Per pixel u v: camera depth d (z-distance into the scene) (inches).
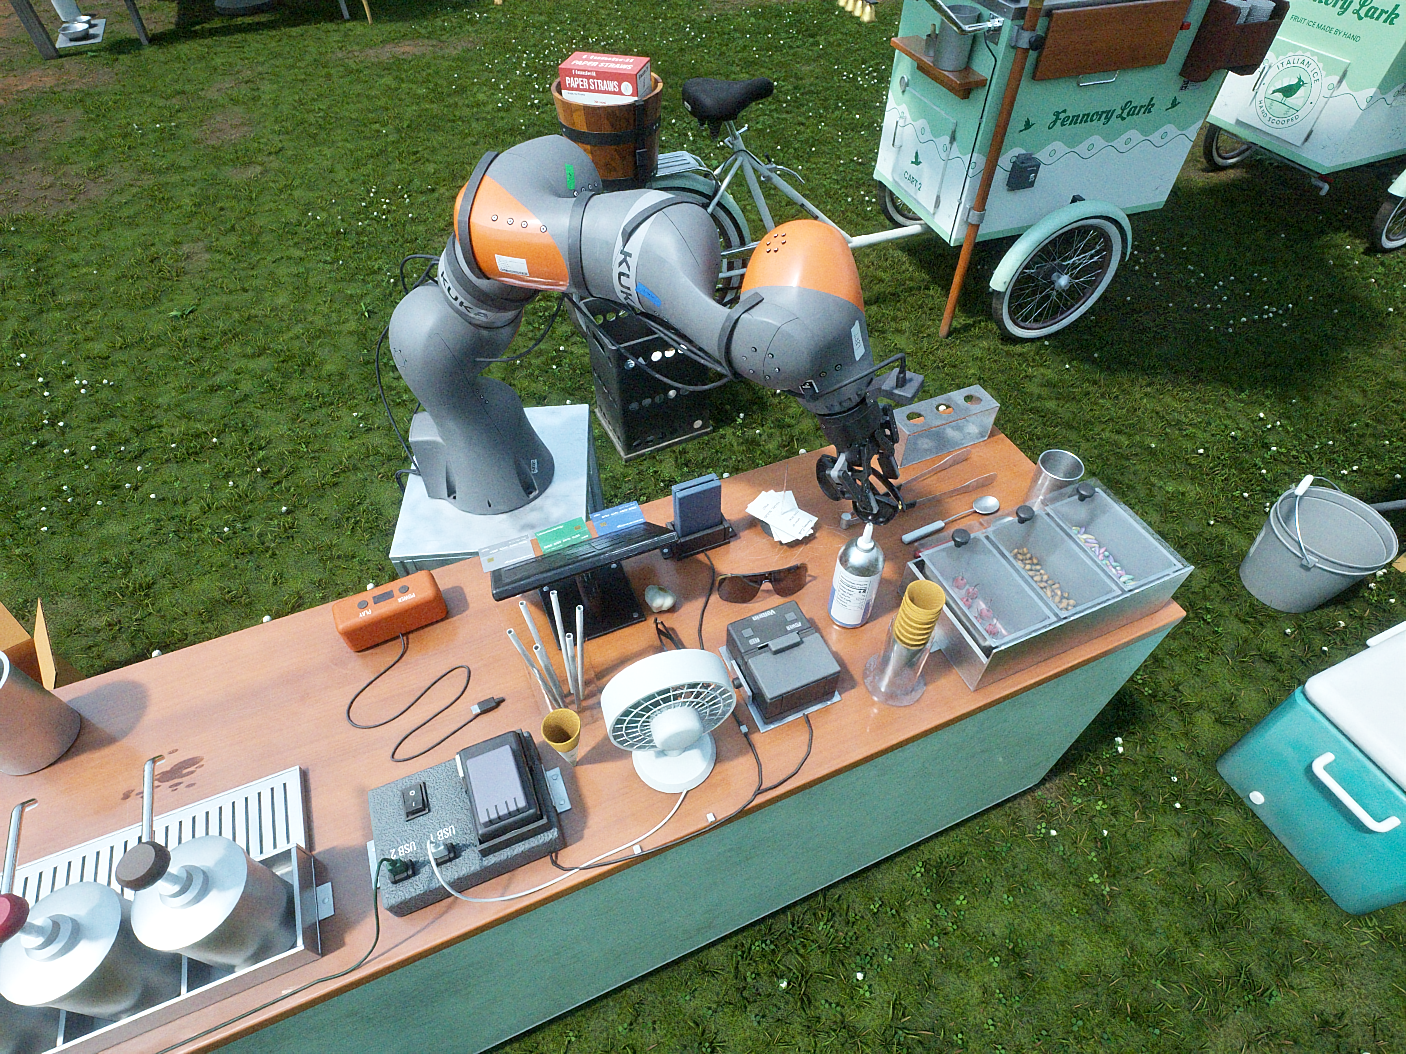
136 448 99.01
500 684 42.17
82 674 74.53
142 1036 31.29
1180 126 101.22
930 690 41.77
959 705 41.16
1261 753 63.90
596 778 38.57
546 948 41.13
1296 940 60.00
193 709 41.23
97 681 42.40
